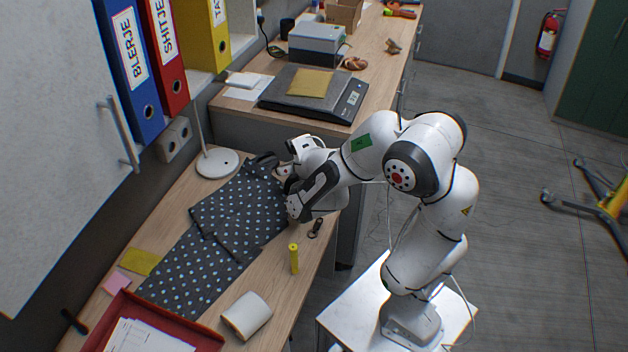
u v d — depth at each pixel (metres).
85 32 0.504
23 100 0.427
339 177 0.855
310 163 1.030
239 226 1.221
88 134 0.572
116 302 0.974
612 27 2.204
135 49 0.630
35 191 0.482
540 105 3.147
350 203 1.581
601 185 2.245
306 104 1.361
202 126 1.496
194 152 1.485
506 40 3.151
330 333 1.120
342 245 1.799
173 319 0.985
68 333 0.927
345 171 0.848
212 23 0.848
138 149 0.741
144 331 0.952
